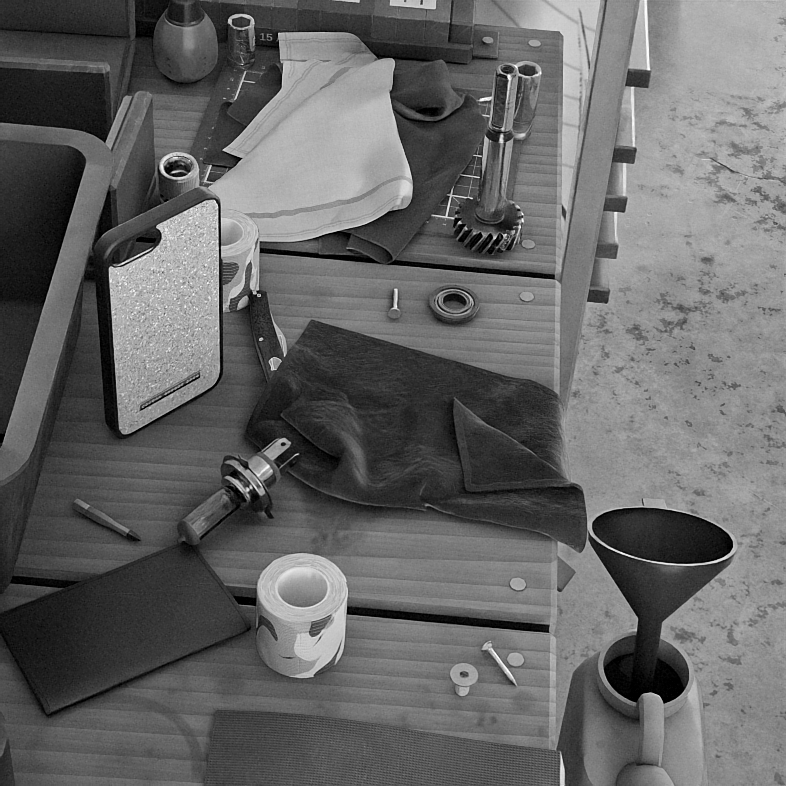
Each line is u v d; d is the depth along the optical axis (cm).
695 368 264.9
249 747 103.6
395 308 128.4
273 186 137.1
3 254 124.4
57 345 105.9
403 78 145.0
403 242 133.2
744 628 232.8
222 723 104.6
